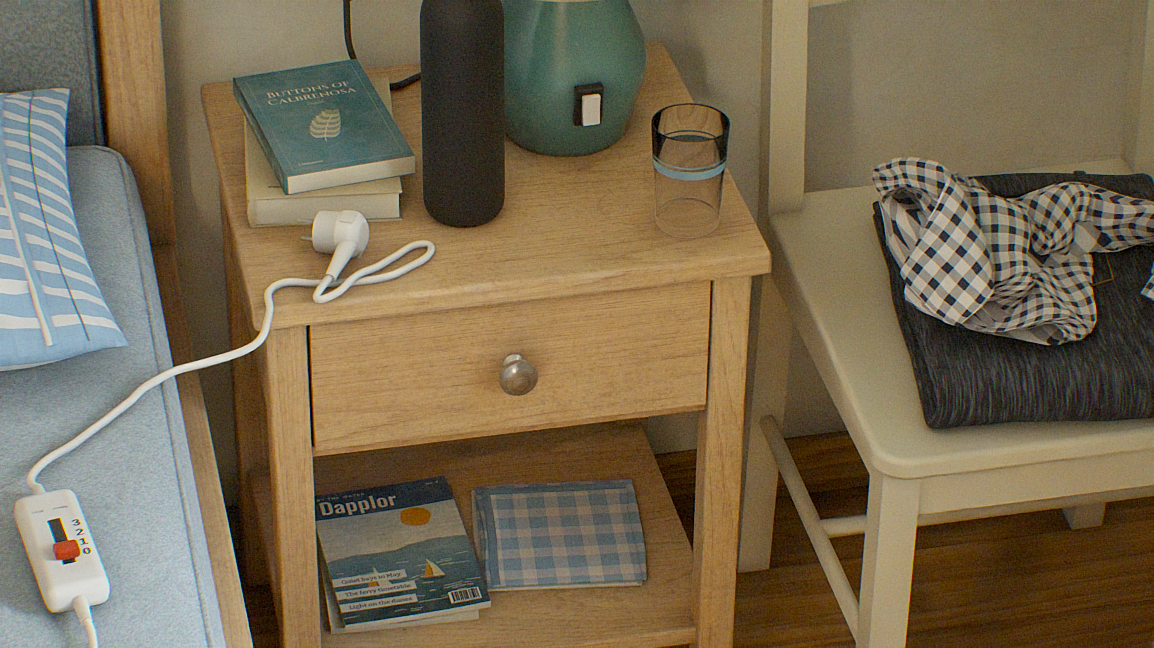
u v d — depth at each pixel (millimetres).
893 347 2674
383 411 2606
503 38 2540
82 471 2325
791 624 3074
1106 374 2557
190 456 2570
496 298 2548
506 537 2932
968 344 2590
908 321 2684
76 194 2671
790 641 3051
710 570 2784
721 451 2713
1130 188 2808
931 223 2605
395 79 2836
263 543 2936
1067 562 3164
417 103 2798
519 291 2549
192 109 2862
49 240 2467
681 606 2859
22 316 2392
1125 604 3107
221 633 2215
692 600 2833
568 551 2915
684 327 2628
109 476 2320
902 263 2664
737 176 3037
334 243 2552
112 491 2304
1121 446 2574
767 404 3005
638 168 2703
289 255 2575
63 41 2726
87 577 2173
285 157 2618
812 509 2886
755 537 3115
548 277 2551
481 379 2611
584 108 2661
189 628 2177
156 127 2788
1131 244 2706
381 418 2610
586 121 2667
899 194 2677
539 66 2658
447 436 2650
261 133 2654
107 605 2189
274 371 2562
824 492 3262
